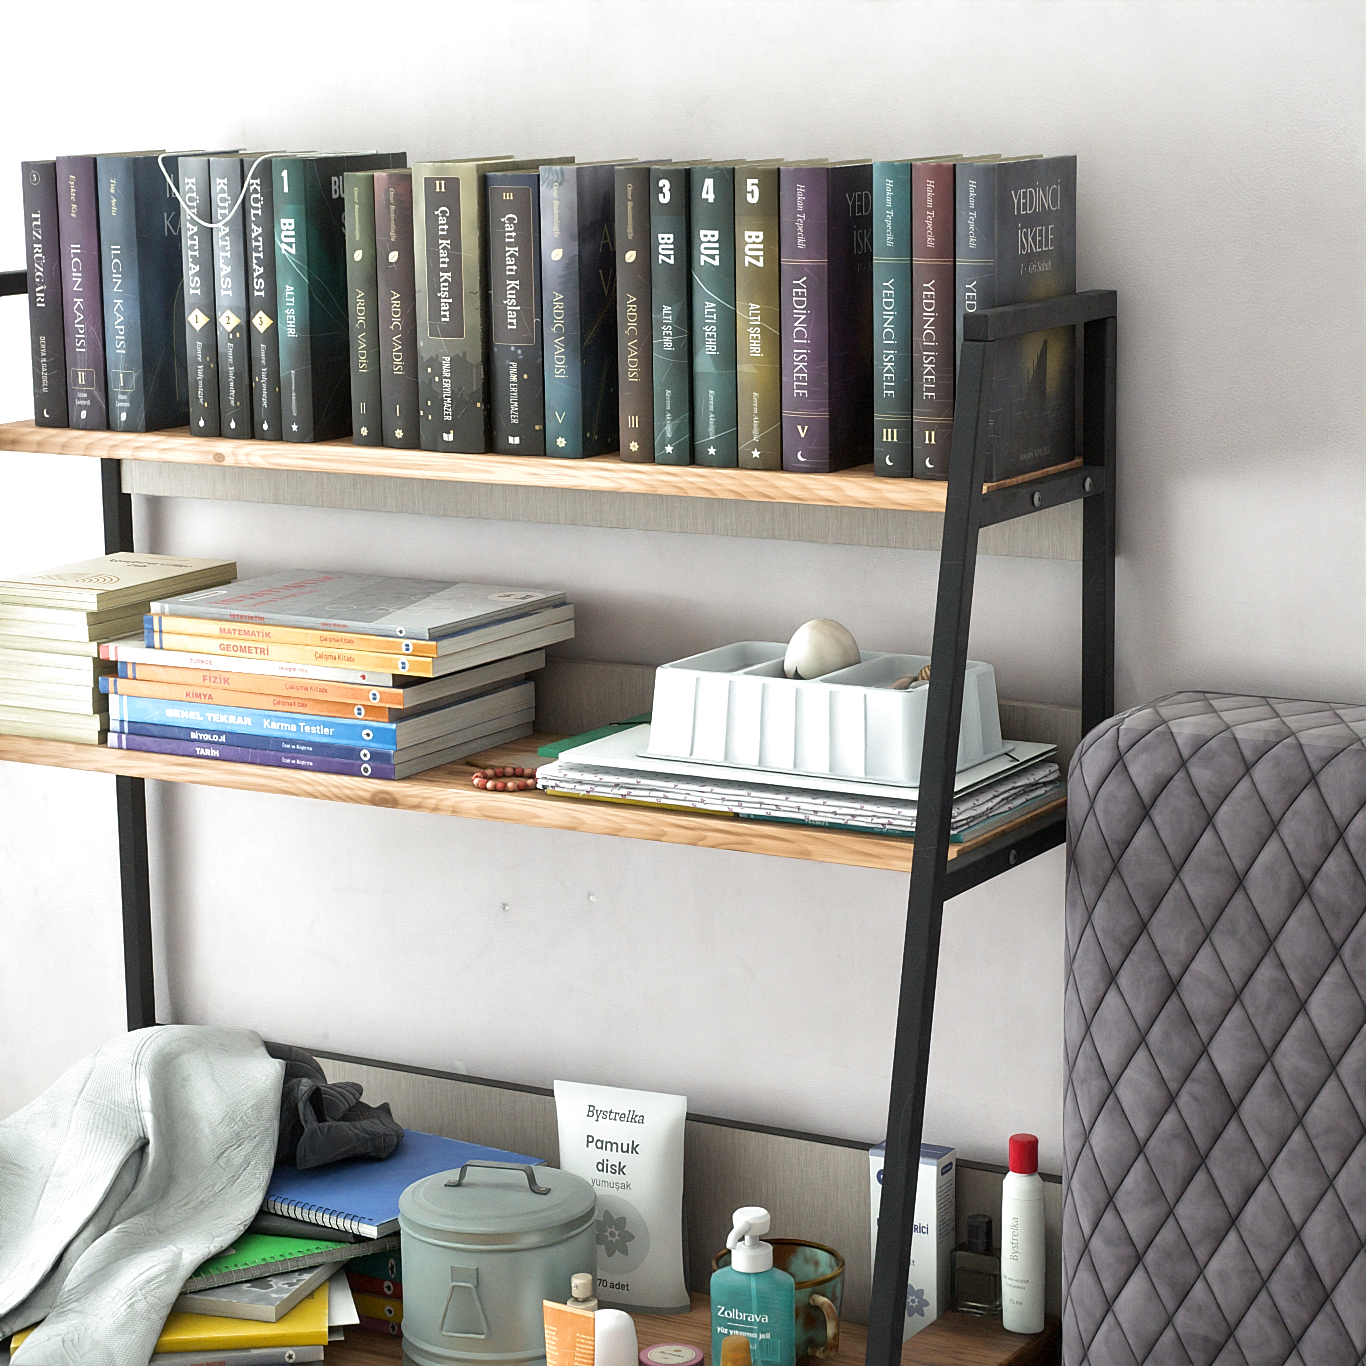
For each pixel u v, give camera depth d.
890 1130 2.485
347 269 2.822
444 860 3.106
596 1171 2.956
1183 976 2.519
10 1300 2.766
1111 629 2.707
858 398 2.655
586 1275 2.723
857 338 2.646
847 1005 2.916
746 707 2.655
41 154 3.206
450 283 2.758
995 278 2.532
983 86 2.710
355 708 2.822
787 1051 2.954
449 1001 3.130
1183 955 2.516
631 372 2.694
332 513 3.105
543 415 2.749
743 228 2.623
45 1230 2.849
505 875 3.075
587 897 3.033
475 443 2.775
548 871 3.050
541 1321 2.738
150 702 2.928
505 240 2.734
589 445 2.743
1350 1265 2.483
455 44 2.954
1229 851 2.486
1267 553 2.654
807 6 2.776
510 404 2.757
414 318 2.793
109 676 2.950
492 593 2.938
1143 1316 2.581
